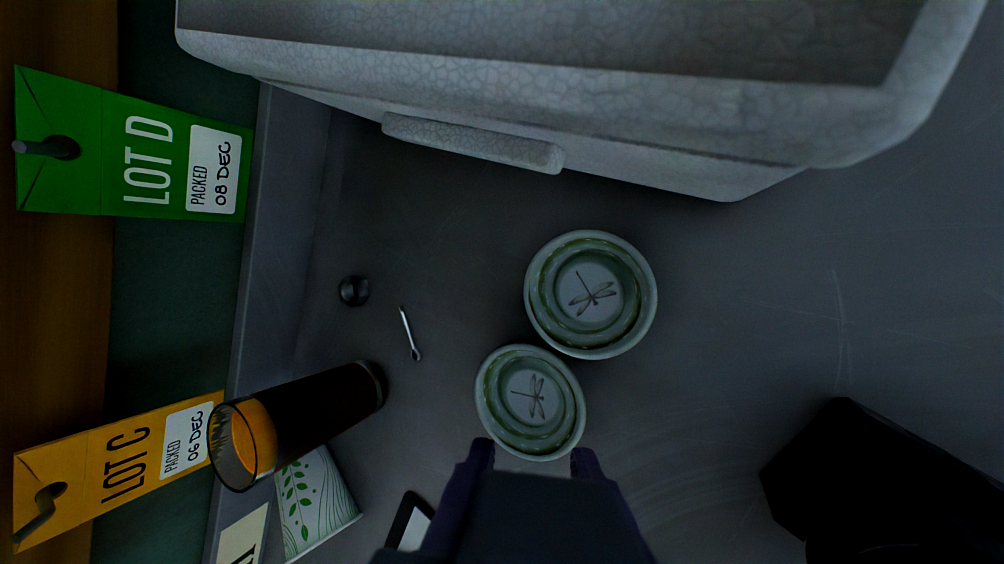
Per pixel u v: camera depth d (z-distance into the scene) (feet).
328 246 1.419
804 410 0.759
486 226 1.084
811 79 0.254
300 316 1.520
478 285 1.108
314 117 1.315
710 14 0.278
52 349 0.953
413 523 1.272
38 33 0.797
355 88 0.533
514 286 1.052
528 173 1.011
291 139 1.269
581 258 0.926
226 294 1.337
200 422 1.200
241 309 1.320
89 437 0.980
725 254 0.805
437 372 1.202
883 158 0.686
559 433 0.971
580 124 0.386
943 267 0.661
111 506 1.073
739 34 0.270
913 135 0.668
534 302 0.961
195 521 1.516
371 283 1.320
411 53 0.412
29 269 0.881
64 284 0.933
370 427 1.367
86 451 0.986
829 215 0.723
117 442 1.032
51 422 0.996
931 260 0.667
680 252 0.846
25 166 0.761
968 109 0.639
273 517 1.702
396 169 1.234
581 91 0.329
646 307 0.829
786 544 0.790
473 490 0.461
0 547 0.991
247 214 1.267
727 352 0.814
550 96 0.346
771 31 0.262
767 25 0.263
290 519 1.254
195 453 1.219
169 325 1.215
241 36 0.560
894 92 0.237
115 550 1.303
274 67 0.558
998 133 0.625
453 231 1.140
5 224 0.833
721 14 0.275
